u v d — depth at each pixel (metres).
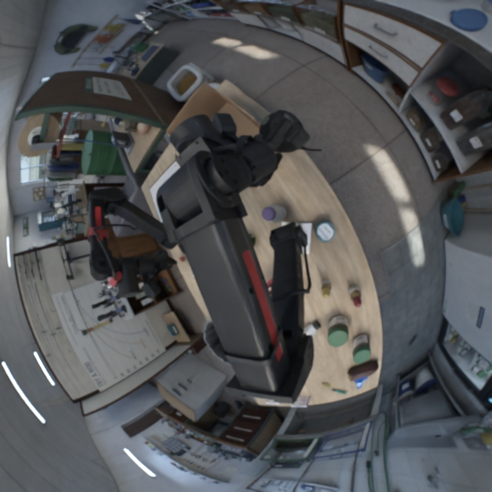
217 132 0.178
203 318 2.085
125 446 1.321
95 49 1.046
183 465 0.829
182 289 2.215
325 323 0.436
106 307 1.660
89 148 1.427
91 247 0.390
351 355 0.371
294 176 0.424
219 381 1.970
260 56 0.868
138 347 1.807
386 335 0.736
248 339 0.130
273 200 0.481
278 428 1.335
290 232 0.332
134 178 1.182
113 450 0.974
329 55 0.383
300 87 0.832
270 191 0.480
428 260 0.407
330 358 0.426
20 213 4.353
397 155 0.507
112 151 1.546
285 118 0.165
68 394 0.878
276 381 0.124
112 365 1.474
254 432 1.200
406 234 0.614
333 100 0.713
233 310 0.134
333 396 0.402
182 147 0.182
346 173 0.869
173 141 0.185
